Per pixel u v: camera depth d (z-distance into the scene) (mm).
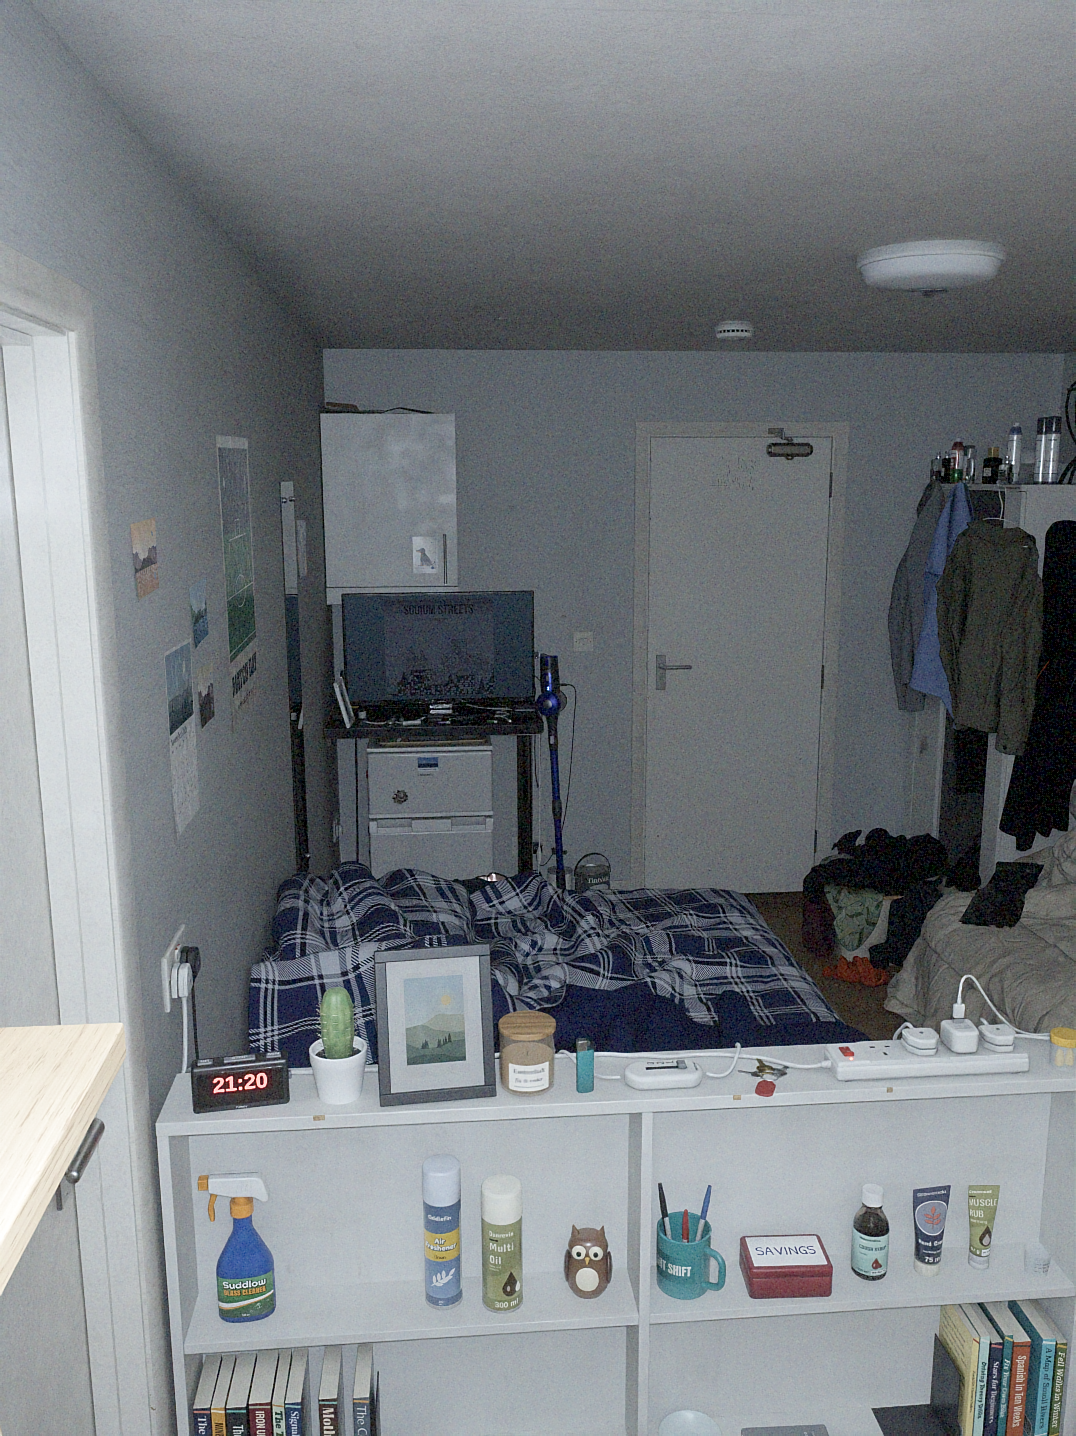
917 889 4535
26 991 1424
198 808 2104
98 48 1435
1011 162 1970
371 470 4609
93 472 1450
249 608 2740
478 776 4607
